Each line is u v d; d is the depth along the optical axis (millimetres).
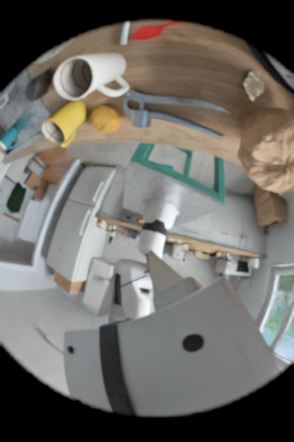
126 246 1955
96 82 76
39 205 3143
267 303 848
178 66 83
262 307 882
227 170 1293
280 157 93
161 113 168
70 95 88
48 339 439
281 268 886
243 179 1308
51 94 110
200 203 469
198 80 101
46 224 1465
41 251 1399
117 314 70
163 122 209
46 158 1874
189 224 1430
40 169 2085
